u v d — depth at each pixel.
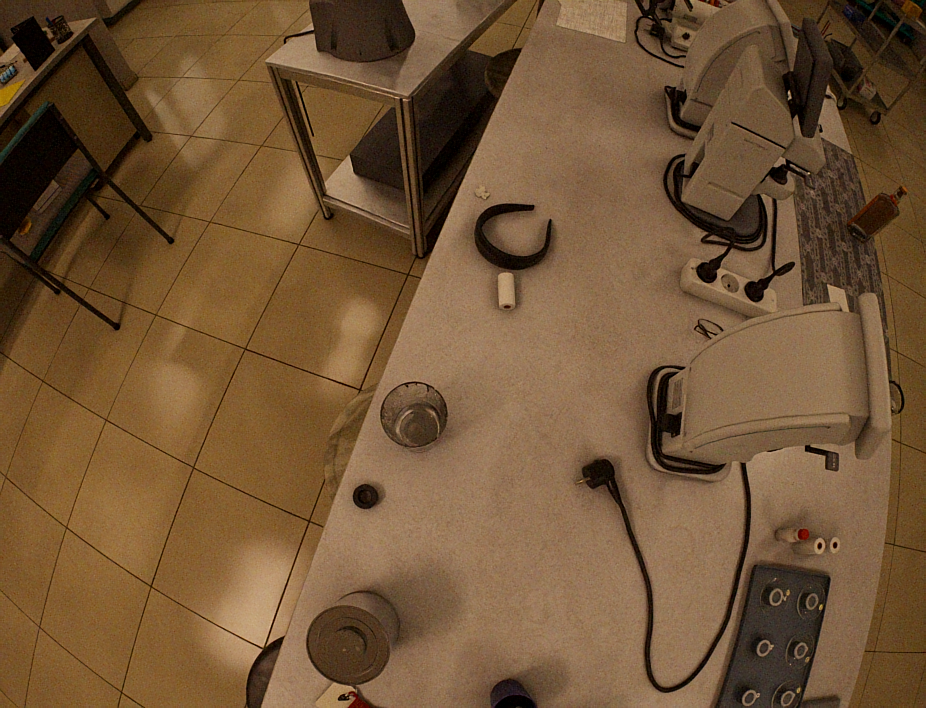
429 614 0.584
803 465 0.650
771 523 0.618
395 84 0.969
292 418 1.450
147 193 1.802
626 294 0.759
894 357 1.534
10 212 0.969
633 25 1.082
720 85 0.760
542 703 0.535
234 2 2.440
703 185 0.748
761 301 0.715
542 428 0.679
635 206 0.827
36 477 1.341
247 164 1.839
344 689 0.537
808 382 0.383
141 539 1.290
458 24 1.071
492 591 0.596
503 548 0.618
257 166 1.833
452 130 1.563
